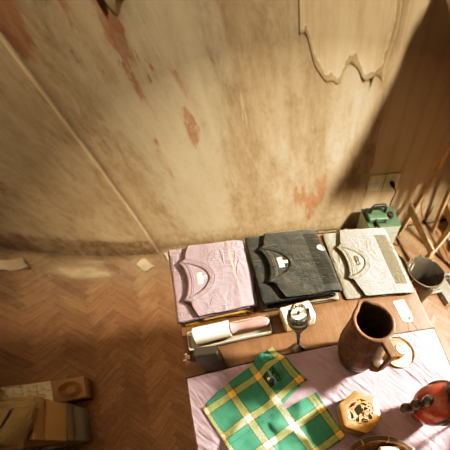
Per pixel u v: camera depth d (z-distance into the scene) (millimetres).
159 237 1481
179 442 1263
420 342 718
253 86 1085
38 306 1339
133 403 1276
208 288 636
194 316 620
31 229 1324
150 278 1473
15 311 1317
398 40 1127
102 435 1215
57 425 1061
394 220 1626
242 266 669
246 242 691
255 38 1016
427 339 725
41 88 1029
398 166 1487
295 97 1135
